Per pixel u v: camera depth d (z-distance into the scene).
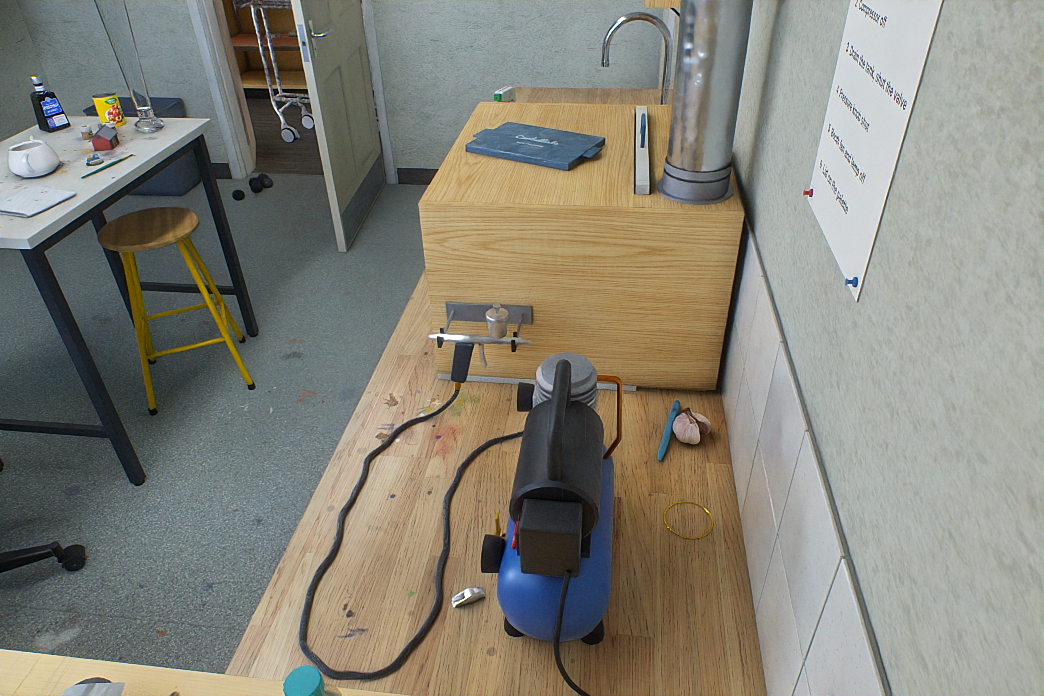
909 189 0.502
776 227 0.911
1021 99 0.367
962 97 0.431
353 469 1.095
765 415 0.876
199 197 4.254
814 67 0.771
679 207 1.051
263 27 5.972
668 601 0.894
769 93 1.001
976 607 0.384
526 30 3.774
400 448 1.131
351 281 3.392
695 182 1.051
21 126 4.100
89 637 1.878
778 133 0.930
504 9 3.729
